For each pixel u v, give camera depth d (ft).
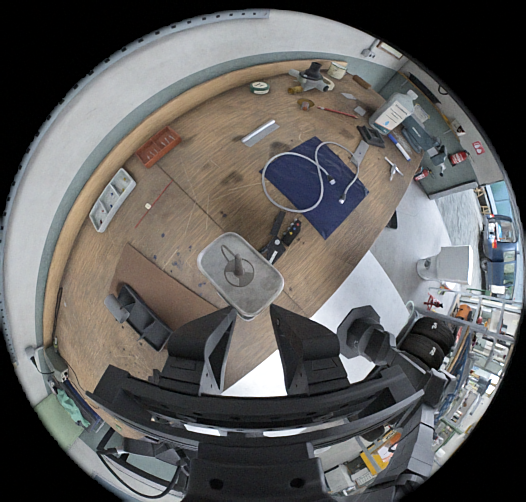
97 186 0.843
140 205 1.013
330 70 0.913
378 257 4.381
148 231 1.037
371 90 1.095
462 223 5.163
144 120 0.729
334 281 1.179
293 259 1.142
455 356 1.754
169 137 0.971
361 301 1.645
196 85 0.744
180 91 0.712
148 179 1.002
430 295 4.640
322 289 1.174
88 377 1.014
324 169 1.089
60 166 0.332
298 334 0.249
